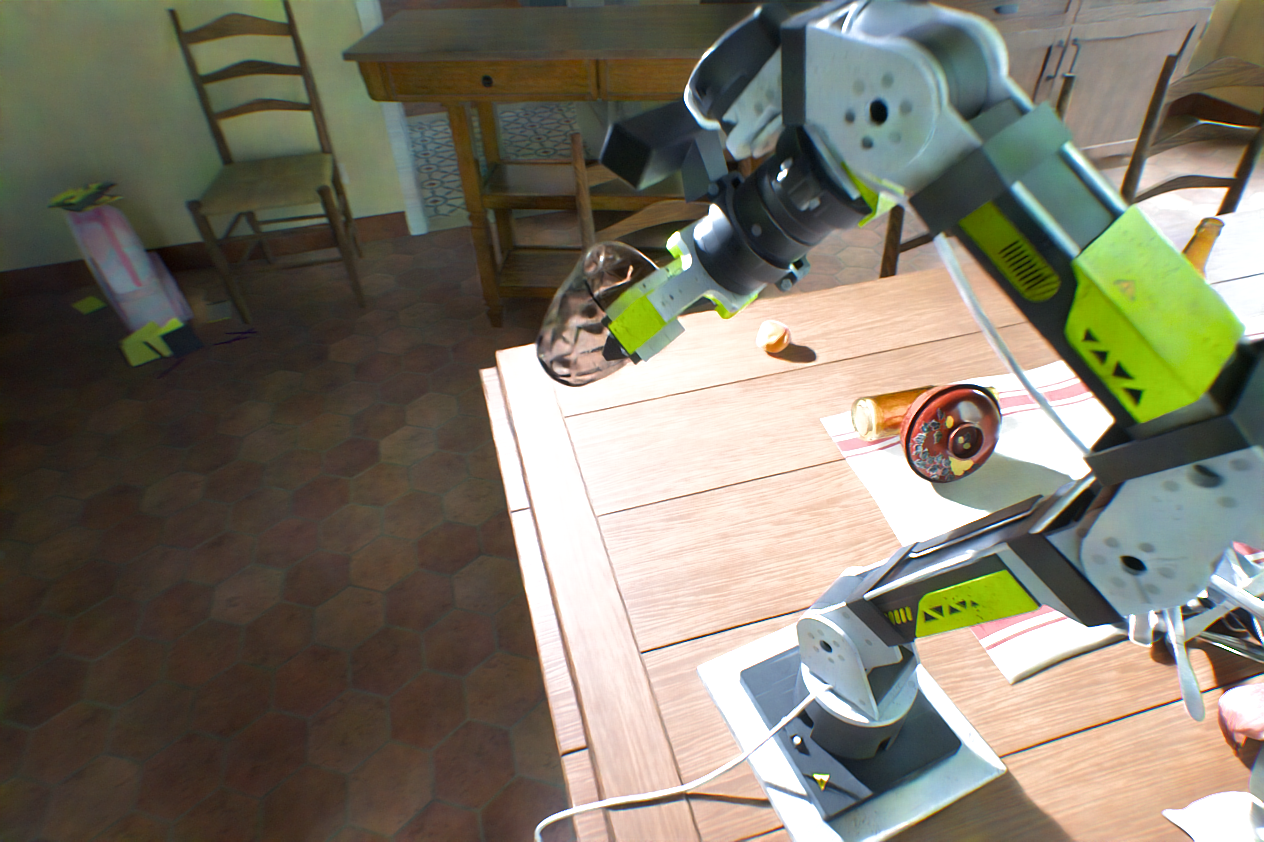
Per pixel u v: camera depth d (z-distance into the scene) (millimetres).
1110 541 347
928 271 1257
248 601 1710
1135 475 316
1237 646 700
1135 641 703
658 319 399
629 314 407
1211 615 704
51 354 2516
